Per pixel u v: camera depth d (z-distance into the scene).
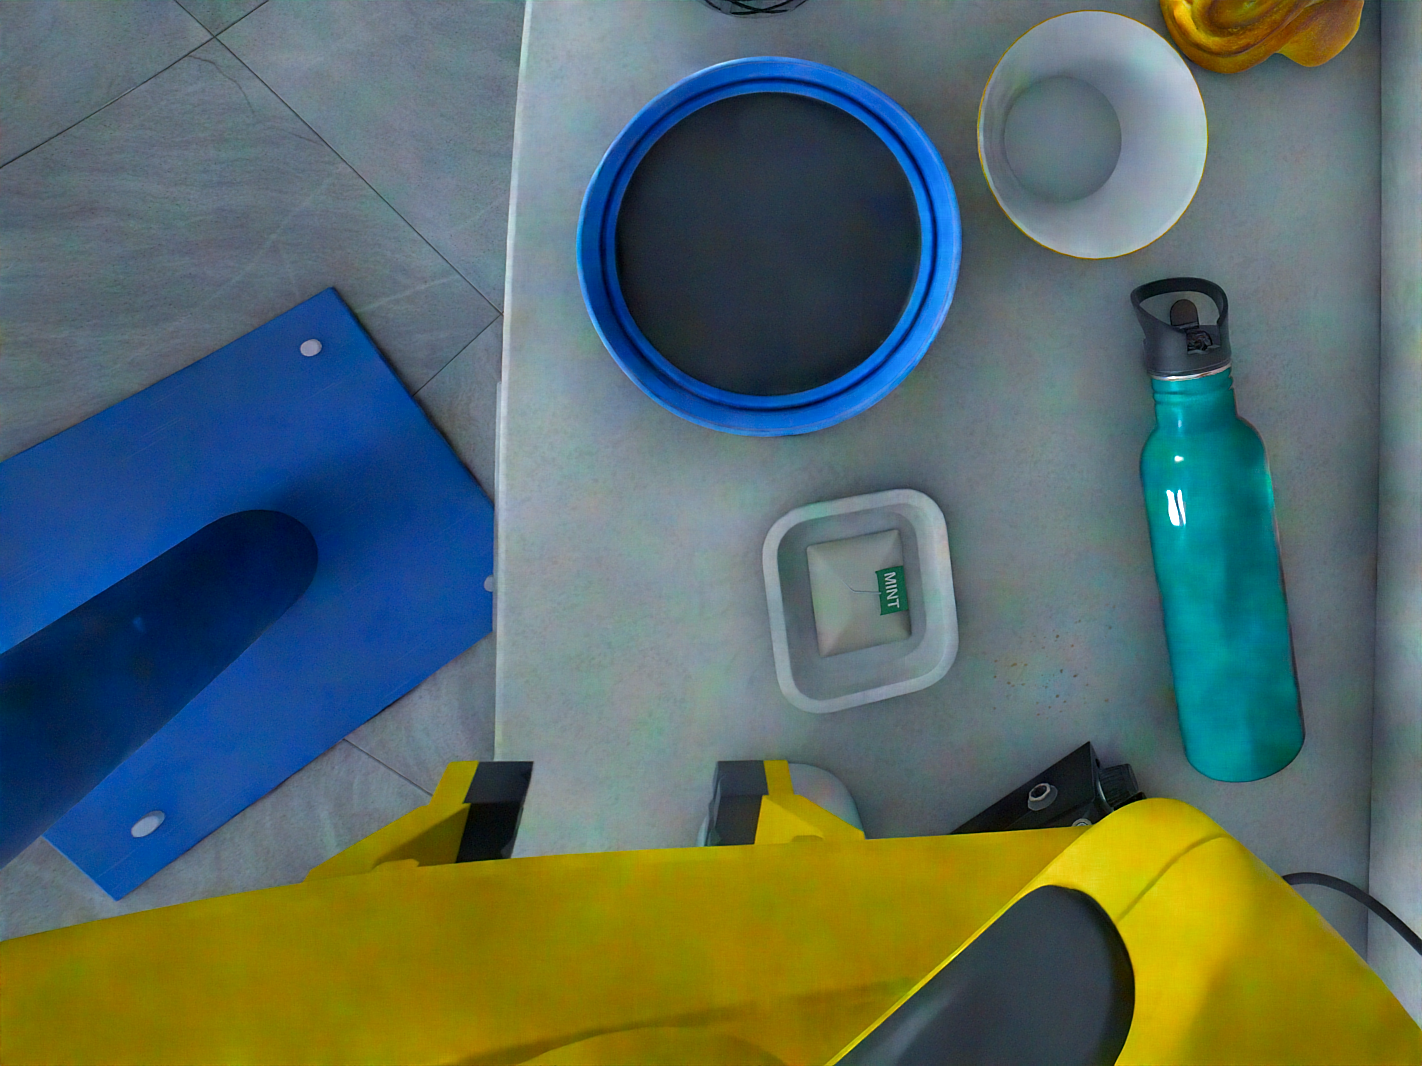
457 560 1.062
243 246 1.002
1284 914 0.071
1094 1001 0.064
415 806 1.023
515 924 0.122
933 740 0.499
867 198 0.512
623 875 0.135
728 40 0.488
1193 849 0.074
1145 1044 0.060
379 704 1.008
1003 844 0.166
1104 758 0.543
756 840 0.177
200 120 0.993
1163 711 0.564
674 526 0.451
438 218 1.103
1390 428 0.647
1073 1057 0.060
